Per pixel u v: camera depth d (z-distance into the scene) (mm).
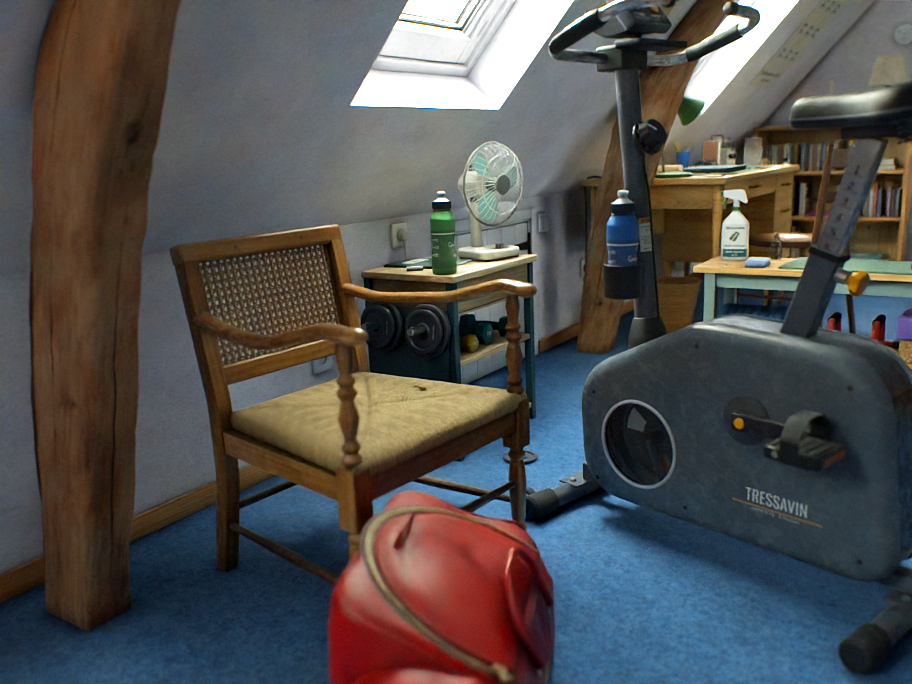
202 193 1968
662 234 4512
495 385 3240
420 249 2915
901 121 1378
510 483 1853
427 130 2472
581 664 1475
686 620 1595
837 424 1518
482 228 3233
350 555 1491
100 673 1512
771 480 1644
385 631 1097
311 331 1406
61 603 1689
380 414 1681
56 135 1377
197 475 2194
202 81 1683
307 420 1665
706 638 1535
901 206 4867
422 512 1394
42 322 1525
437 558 1254
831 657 1461
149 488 2073
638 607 1648
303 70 1872
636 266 1814
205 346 1732
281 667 1506
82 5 1287
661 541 1916
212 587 1801
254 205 2156
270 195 2171
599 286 3587
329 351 1993
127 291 1466
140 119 1350
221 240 1784
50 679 1500
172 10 1306
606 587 1728
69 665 1540
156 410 2068
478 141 2765
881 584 1690
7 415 1758
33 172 1447
